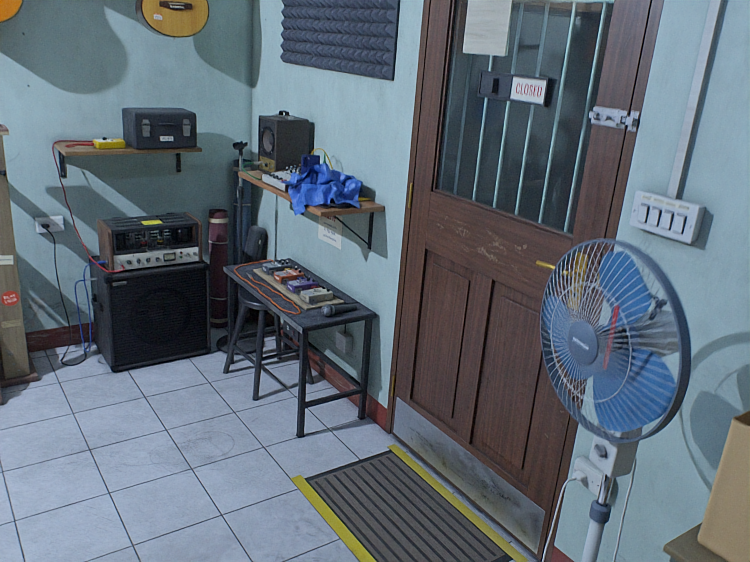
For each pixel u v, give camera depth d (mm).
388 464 2700
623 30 1724
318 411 3049
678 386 1250
